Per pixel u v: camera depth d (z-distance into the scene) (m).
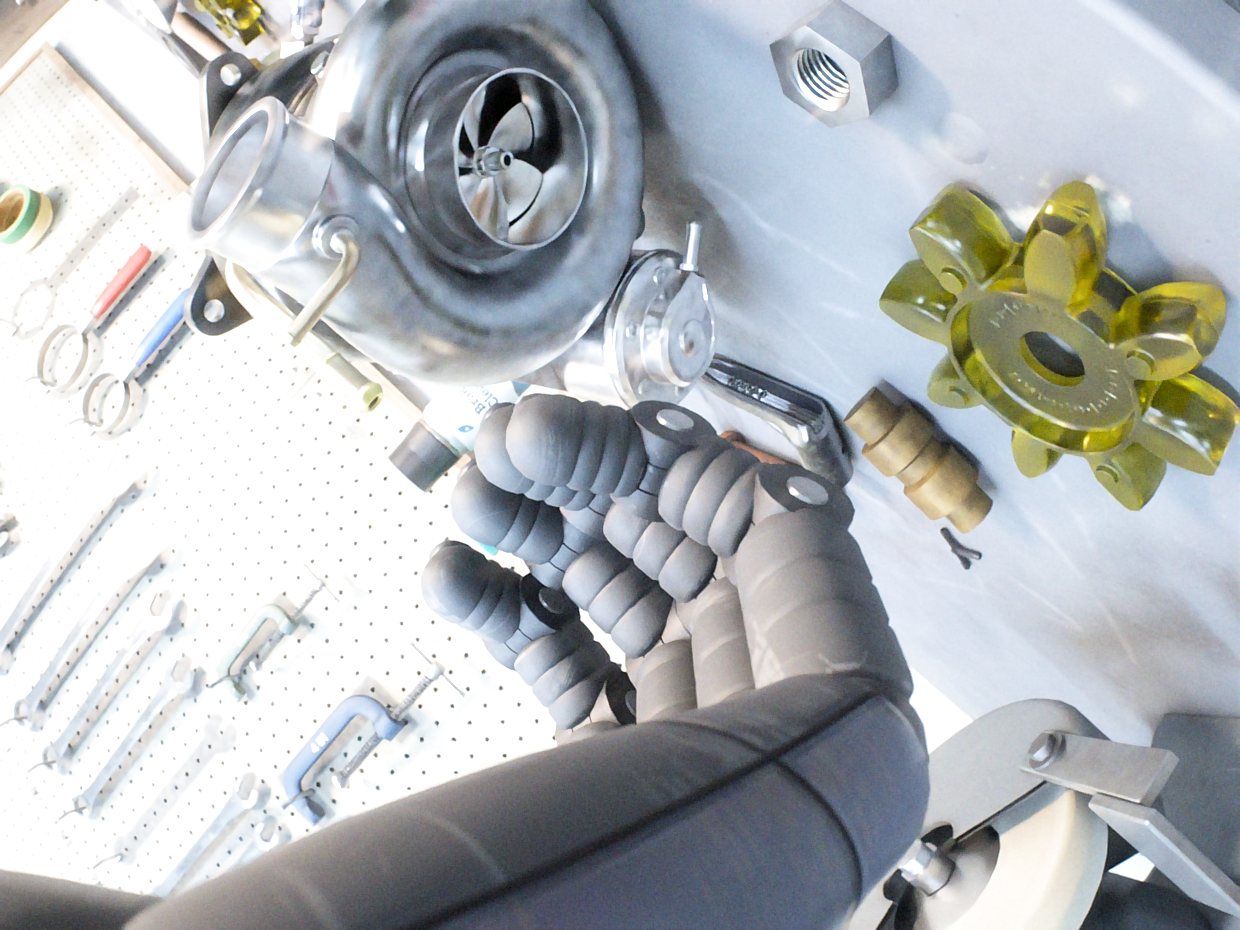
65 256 0.937
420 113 0.212
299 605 0.755
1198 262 0.148
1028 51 0.143
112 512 0.829
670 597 0.127
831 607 0.072
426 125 0.212
